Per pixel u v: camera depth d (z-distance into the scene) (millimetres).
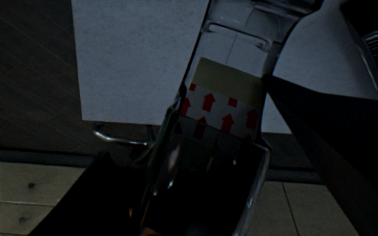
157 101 351
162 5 272
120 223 91
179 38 294
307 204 1745
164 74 324
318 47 290
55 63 1500
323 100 61
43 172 1852
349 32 277
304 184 1827
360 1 250
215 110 85
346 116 52
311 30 279
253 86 93
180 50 303
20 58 1494
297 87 73
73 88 1603
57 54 1462
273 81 84
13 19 1350
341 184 57
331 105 58
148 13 278
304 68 307
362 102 54
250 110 85
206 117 84
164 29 288
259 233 1635
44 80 1580
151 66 318
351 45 286
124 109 364
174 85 334
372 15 237
